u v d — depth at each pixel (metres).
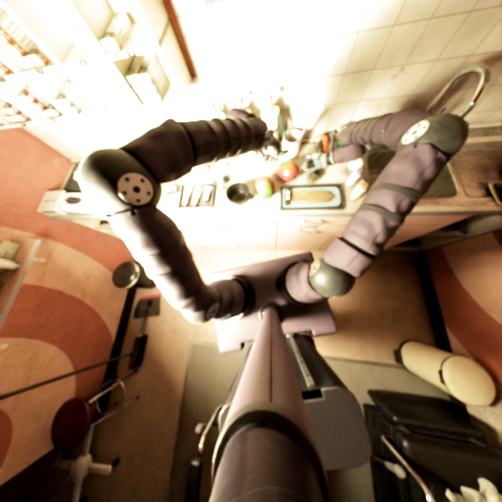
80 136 0.982
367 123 0.466
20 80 0.683
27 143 0.982
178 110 0.804
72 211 0.984
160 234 0.259
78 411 1.079
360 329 1.360
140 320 1.667
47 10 0.504
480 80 0.500
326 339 1.375
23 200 0.969
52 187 1.096
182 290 0.339
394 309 1.366
